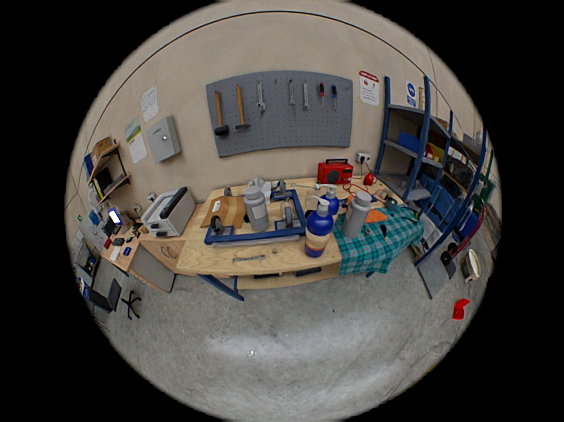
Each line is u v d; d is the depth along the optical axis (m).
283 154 0.867
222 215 0.663
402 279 0.936
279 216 0.666
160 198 0.774
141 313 0.532
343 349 0.562
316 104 0.627
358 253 0.457
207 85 0.439
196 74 0.359
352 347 0.553
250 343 0.688
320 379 0.336
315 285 1.140
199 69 0.337
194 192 0.959
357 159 0.897
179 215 0.740
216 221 0.511
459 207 0.386
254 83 0.502
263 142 0.778
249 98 0.568
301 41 0.288
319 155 0.893
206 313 0.876
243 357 0.557
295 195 0.753
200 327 0.732
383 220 0.566
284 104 0.621
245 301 1.035
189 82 0.384
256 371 0.442
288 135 0.764
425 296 0.611
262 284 0.995
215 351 0.554
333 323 0.802
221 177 0.917
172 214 0.662
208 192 0.984
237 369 0.433
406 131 0.704
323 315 0.883
